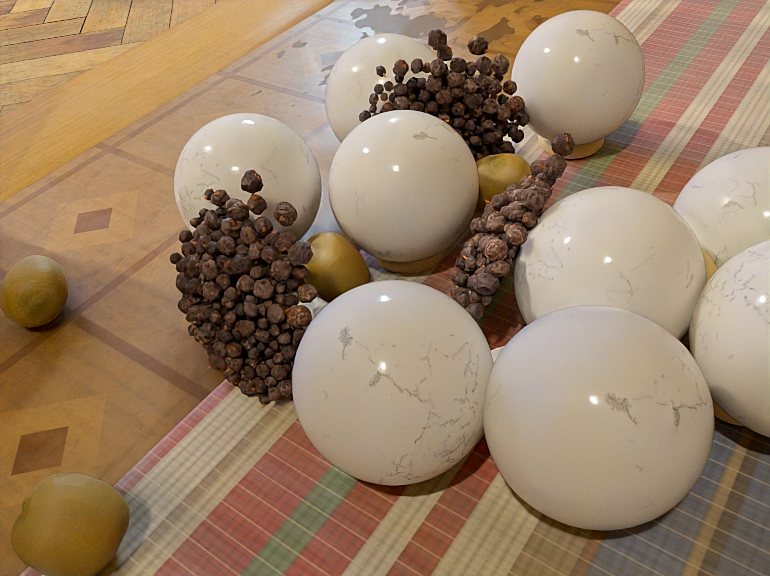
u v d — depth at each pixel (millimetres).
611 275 336
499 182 486
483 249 381
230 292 394
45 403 435
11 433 421
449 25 783
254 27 818
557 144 404
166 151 643
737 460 360
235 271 393
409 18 807
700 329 335
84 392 439
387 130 428
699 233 393
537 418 282
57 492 327
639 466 271
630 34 512
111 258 535
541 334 301
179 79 737
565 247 349
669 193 524
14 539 323
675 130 584
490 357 332
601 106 506
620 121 525
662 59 674
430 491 364
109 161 640
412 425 300
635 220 343
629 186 535
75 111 707
